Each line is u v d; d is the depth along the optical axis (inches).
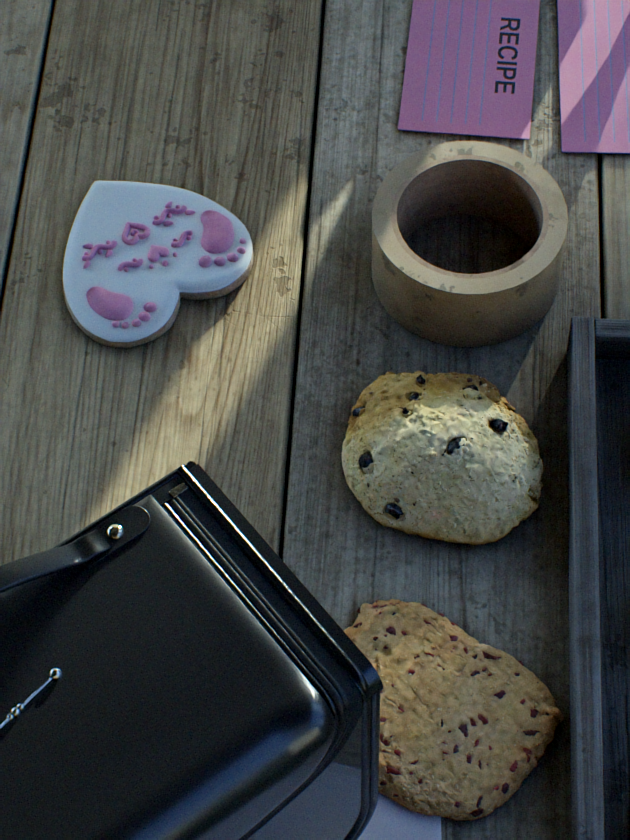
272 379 42.54
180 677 31.31
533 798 37.33
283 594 32.10
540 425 41.78
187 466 33.58
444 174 43.54
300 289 44.21
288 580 32.28
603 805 36.00
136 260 43.79
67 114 46.66
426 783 37.15
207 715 30.95
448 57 47.25
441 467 39.83
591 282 43.76
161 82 47.15
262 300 43.67
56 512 40.86
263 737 30.74
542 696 38.11
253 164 45.75
